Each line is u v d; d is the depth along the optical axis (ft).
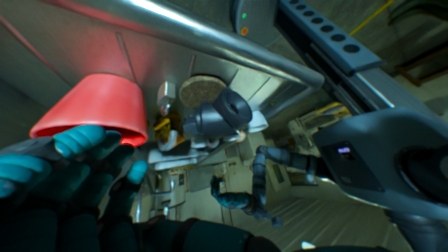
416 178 0.633
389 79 1.120
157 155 2.858
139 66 0.549
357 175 0.939
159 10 0.353
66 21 0.366
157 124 0.950
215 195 1.070
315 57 1.647
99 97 0.449
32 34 0.376
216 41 0.459
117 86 0.523
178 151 3.119
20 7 0.323
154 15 0.352
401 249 4.404
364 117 0.908
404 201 0.709
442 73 5.442
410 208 0.690
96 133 0.181
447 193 0.552
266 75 0.796
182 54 0.540
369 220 6.249
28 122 0.570
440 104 5.811
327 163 1.279
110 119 0.424
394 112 0.875
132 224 0.246
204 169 9.884
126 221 0.239
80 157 0.197
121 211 0.239
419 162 0.629
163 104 0.677
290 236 6.507
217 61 0.614
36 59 0.439
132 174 0.295
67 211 0.177
